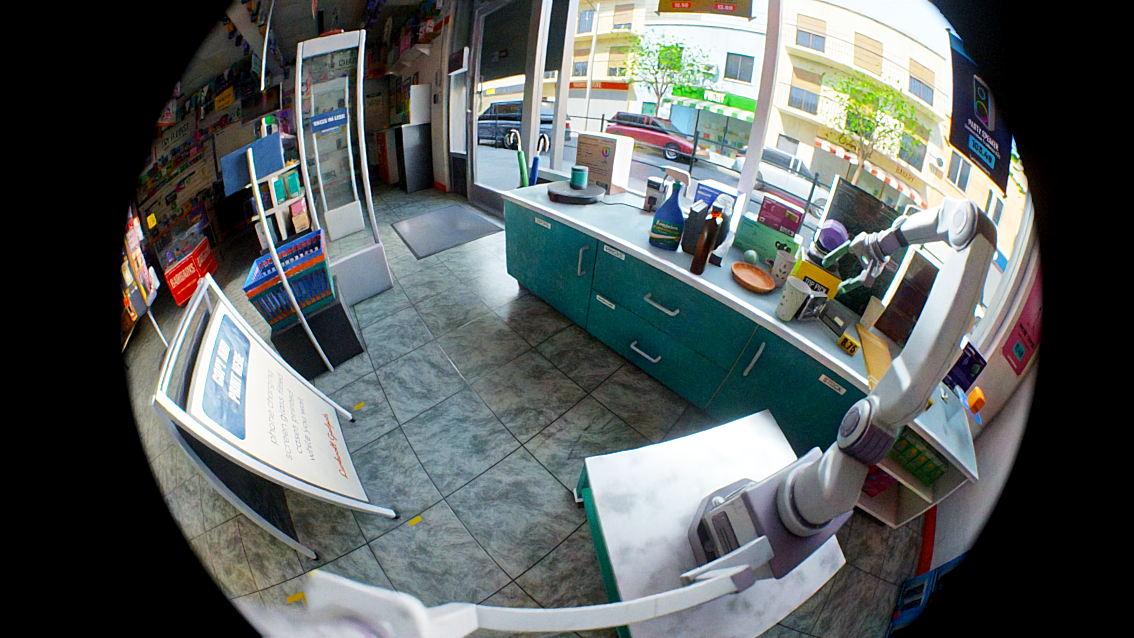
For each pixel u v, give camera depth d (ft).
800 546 0.690
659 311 3.093
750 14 2.051
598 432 3.152
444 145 8.958
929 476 1.001
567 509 2.370
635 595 1.014
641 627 0.827
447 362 3.719
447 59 6.885
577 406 3.425
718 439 1.937
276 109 3.256
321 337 2.892
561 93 5.666
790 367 2.174
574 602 1.559
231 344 0.973
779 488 0.954
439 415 3.041
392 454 2.484
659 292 2.995
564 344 4.270
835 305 2.023
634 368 4.010
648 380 3.849
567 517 2.298
